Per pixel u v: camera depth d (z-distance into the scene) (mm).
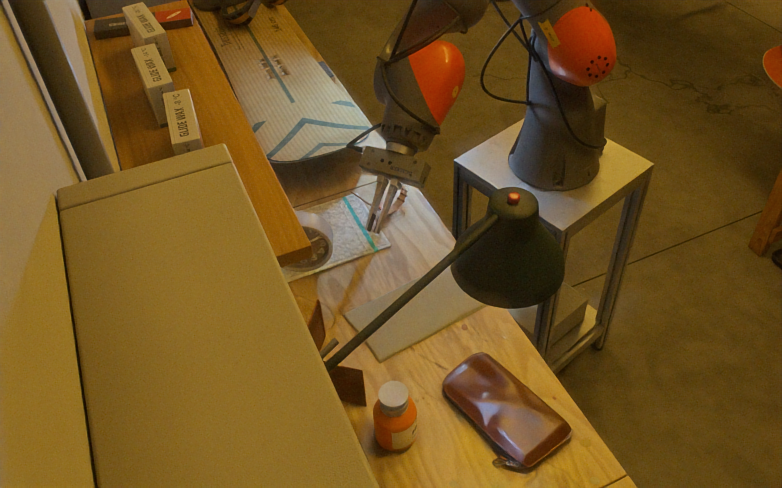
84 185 341
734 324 2467
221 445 238
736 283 2605
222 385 256
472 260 870
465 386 1222
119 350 268
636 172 1841
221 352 266
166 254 305
